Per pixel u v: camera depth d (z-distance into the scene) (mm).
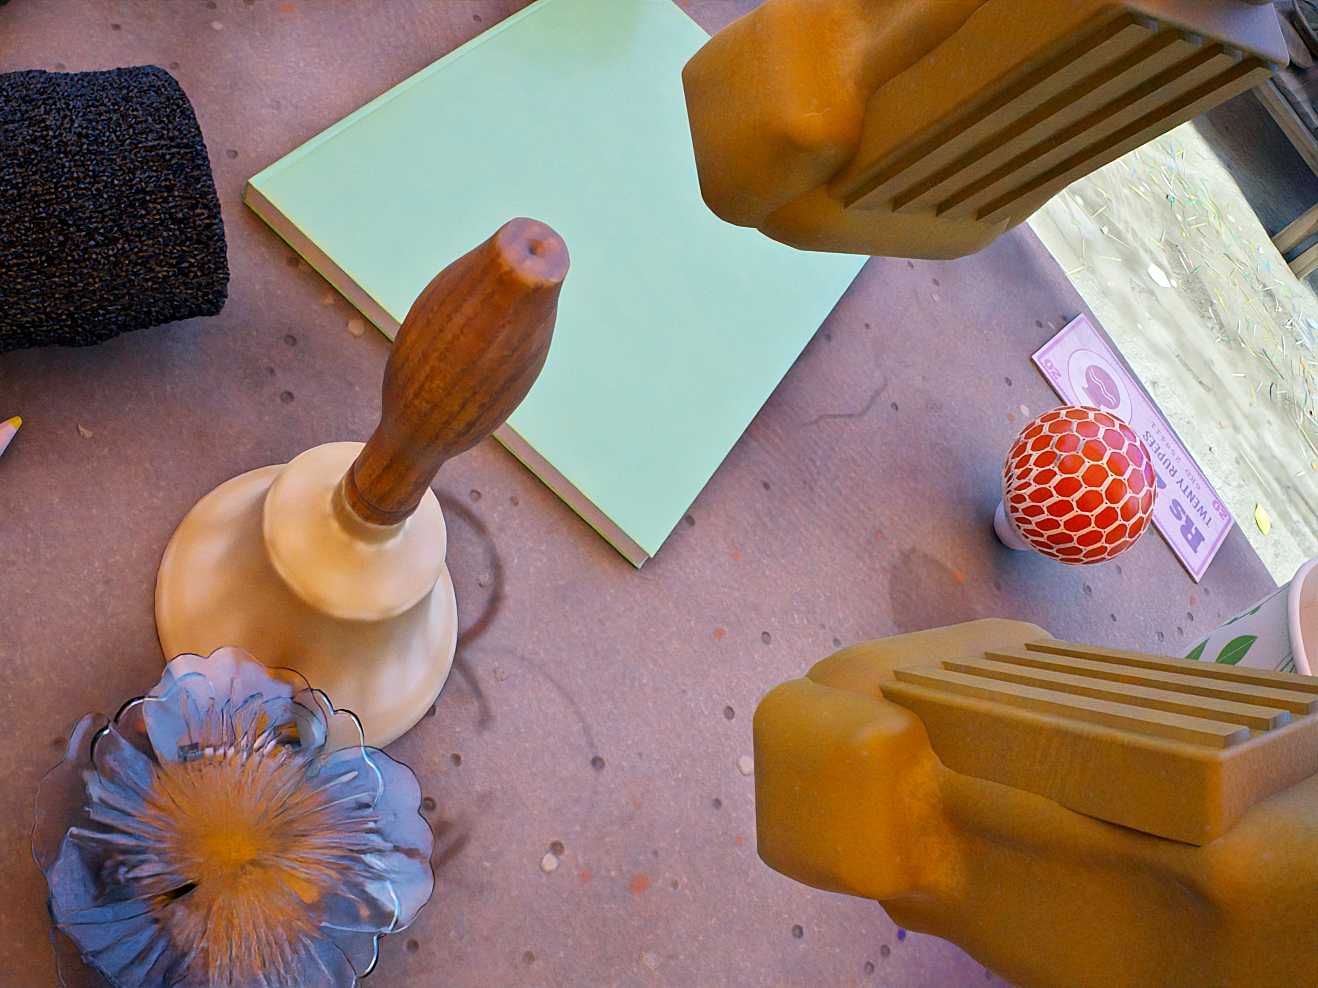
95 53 340
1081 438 393
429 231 361
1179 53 69
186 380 308
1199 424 2214
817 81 83
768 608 372
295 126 367
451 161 379
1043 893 73
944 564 422
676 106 451
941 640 92
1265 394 2428
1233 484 2175
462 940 276
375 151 365
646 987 293
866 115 84
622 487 352
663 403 376
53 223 255
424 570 258
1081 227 2330
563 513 350
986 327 505
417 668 289
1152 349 2250
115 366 299
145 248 270
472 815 293
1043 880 73
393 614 253
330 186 349
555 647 327
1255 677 75
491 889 286
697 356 393
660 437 369
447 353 184
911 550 417
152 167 271
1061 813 70
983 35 73
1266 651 336
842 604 388
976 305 509
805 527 396
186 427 302
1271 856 59
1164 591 484
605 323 379
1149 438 530
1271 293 2692
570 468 346
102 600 270
